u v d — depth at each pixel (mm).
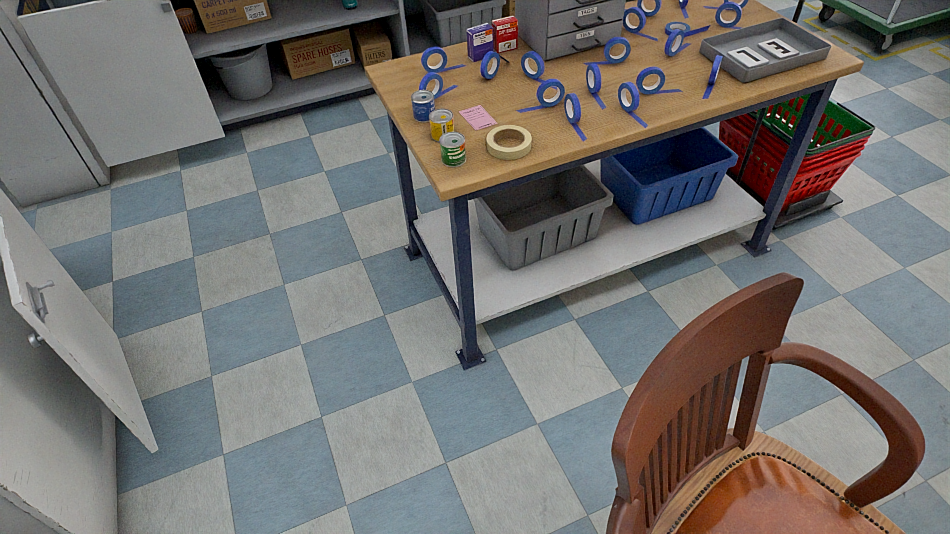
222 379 2011
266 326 2155
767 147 2281
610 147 1550
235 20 2804
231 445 1849
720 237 2368
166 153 2882
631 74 1739
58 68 2329
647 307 2148
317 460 1806
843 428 1812
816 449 1771
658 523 1181
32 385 1502
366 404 1927
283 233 2477
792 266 2252
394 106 1673
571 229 2025
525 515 1674
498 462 1780
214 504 1728
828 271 2229
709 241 2355
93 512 1588
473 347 1968
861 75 3112
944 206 2438
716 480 1234
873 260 2257
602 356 2016
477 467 1772
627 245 2109
